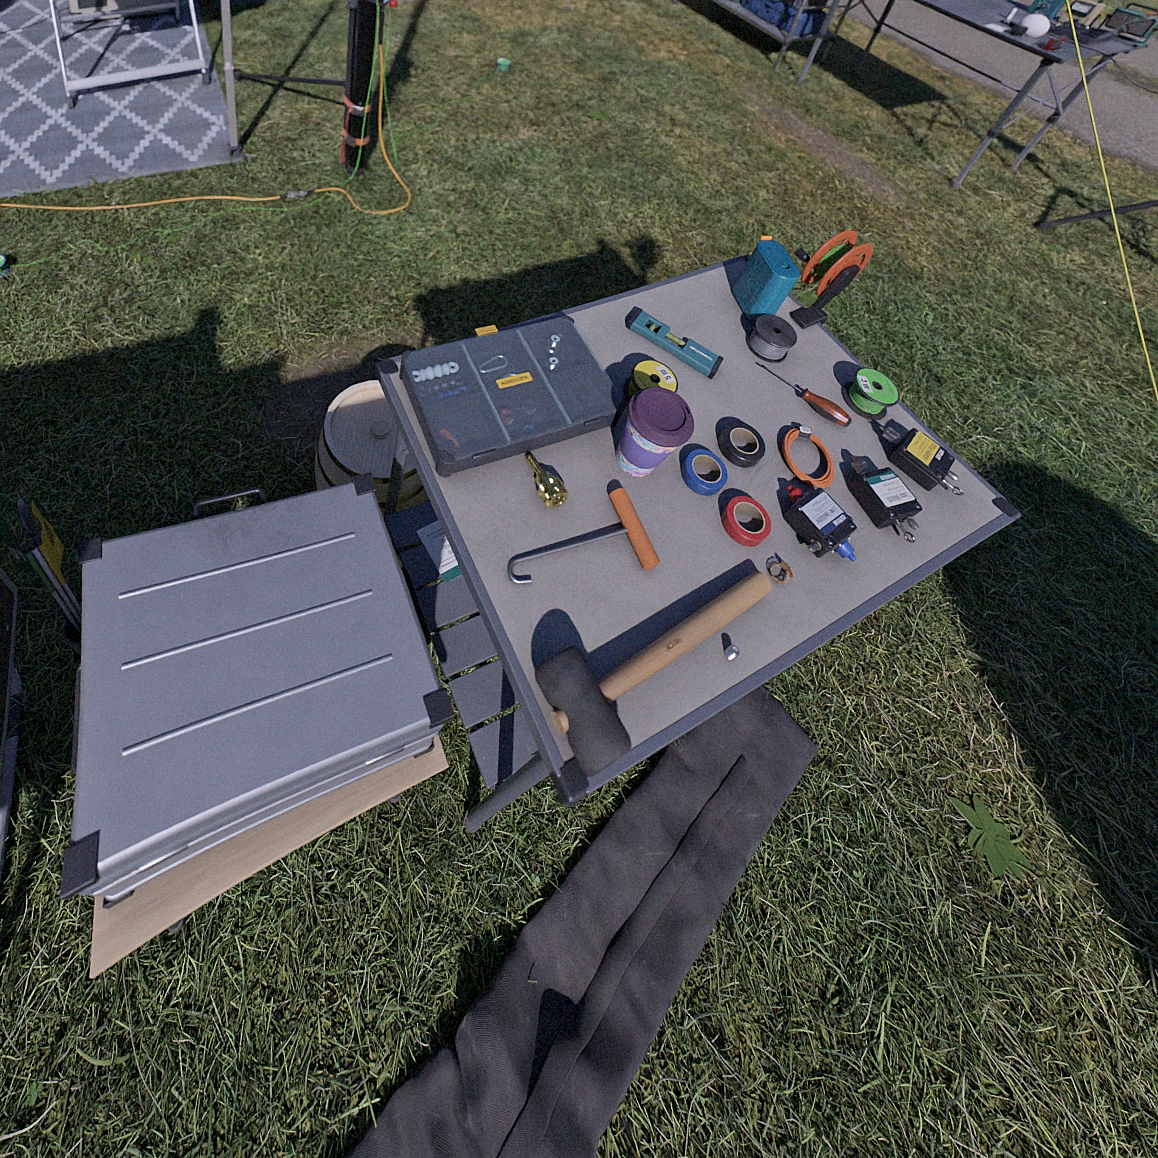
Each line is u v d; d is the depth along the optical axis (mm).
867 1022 906
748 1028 887
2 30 3156
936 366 1900
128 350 1721
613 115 2987
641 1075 850
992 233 2495
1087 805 1118
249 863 665
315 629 696
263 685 645
